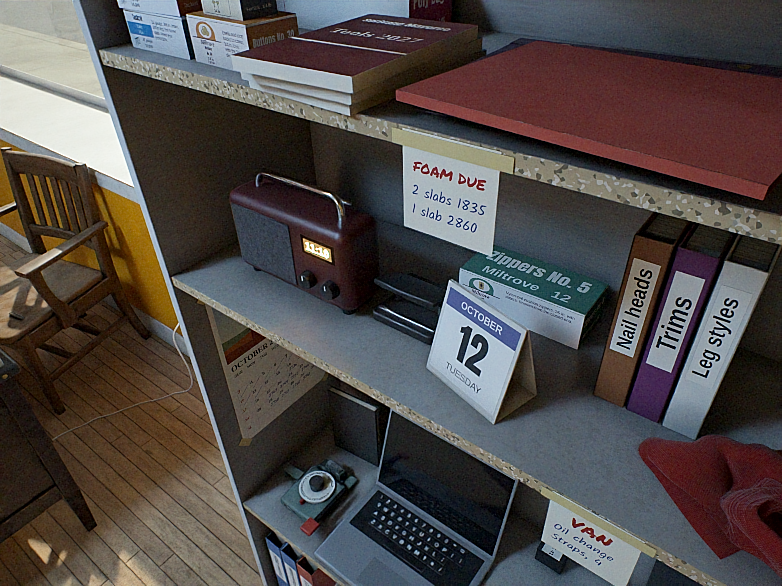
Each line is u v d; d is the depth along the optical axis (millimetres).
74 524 1964
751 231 371
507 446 672
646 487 623
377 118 521
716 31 638
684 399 654
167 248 955
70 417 2358
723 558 558
